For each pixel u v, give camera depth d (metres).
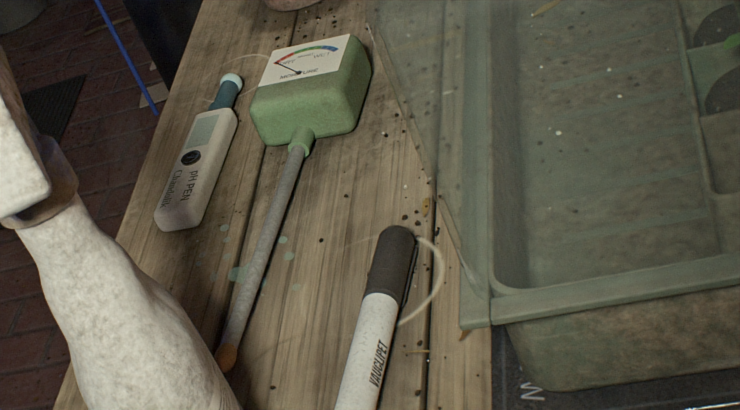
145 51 3.072
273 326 0.590
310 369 0.555
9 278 2.460
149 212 0.722
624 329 0.447
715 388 0.450
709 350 0.446
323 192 0.664
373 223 0.623
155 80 2.915
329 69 0.699
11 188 0.395
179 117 0.802
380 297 0.547
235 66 0.827
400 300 0.553
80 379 0.462
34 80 3.214
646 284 0.423
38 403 2.091
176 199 0.690
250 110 0.707
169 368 0.452
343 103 0.685
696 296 0.431
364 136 0.692
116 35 1.587
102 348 0.447
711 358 0.448
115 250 0.455
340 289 0.591
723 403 0.443
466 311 0.449
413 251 0.587
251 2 0.900
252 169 0.713
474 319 0.444
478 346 0.523
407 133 0.676
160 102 2.815
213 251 0.662
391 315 0.542
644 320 0.442
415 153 0.657
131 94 2.906
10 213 0.399
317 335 0.571
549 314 0.434
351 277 0.595
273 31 0.846
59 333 2.231
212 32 0.886
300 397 0.543
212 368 0.482
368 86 0.734
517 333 0.462
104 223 2.480
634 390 0.465
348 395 0.505
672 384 0.460
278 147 0.720
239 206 0.687
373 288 0.552
